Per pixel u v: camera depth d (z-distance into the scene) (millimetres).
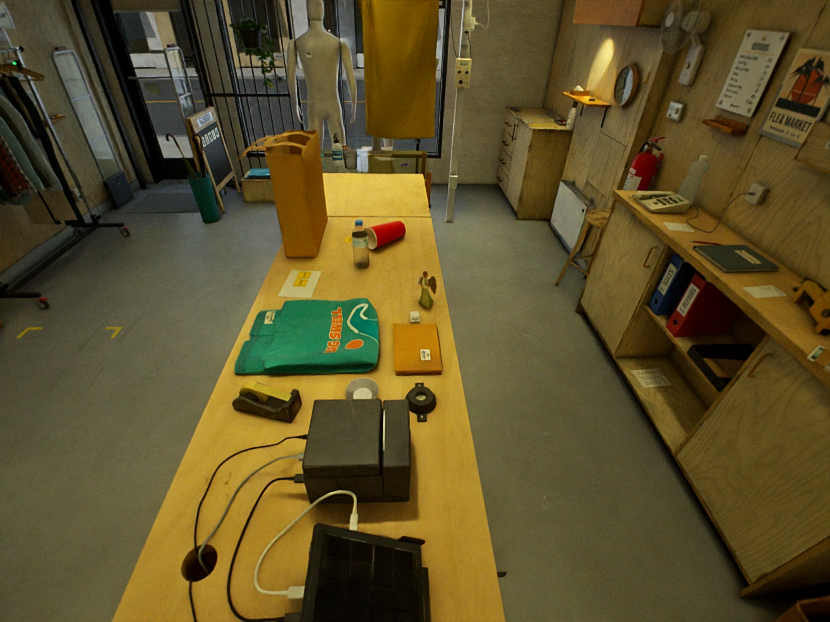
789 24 1523
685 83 2099
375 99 3208
